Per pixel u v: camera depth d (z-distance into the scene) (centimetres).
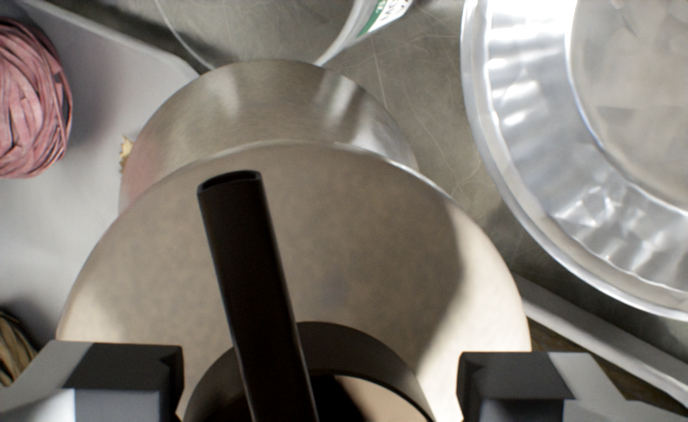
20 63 56.3
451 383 12.9
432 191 13.4
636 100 40.1
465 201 46.2
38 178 63.5
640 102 40.1
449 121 45.5
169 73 54.4
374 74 47.0
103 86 57.7
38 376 9.9
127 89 56.6
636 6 39.1
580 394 9.9
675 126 39.5
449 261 13.2
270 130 18.6
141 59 55.3
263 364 8.5
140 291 12.7
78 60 58.2
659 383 37.8
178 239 12.7
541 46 40.5
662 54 39.0
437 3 44.1
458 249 13.3
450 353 12.9
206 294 12.3
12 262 67.8
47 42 58.5
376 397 10.5
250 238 8.3
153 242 12.8
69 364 10.2
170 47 53.9
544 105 40.9
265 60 23.2
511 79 40.0
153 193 13.1
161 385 9.8
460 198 46.3
